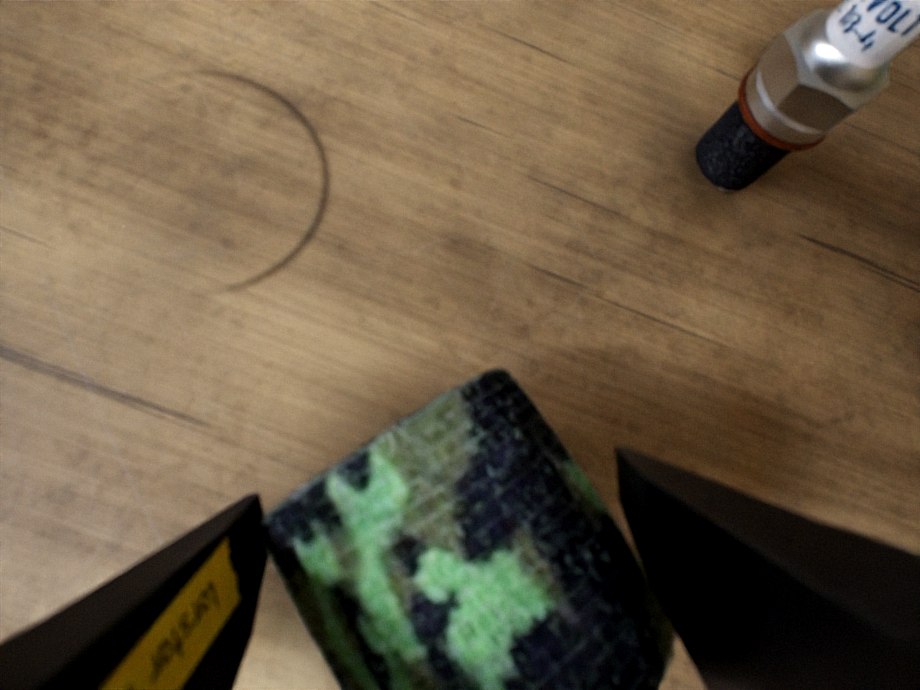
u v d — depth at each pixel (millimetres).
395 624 77
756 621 64
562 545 82
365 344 136
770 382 151
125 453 122
